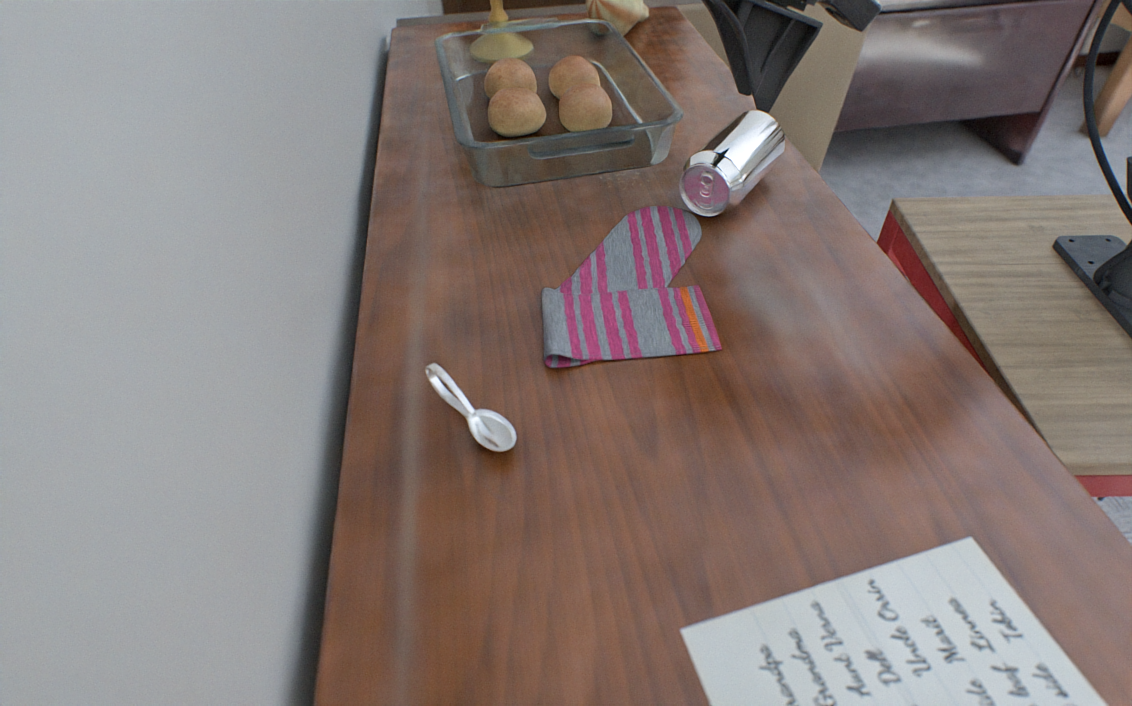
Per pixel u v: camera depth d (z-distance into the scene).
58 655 0.198
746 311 0.547
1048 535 0.396
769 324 0.535
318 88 0.614
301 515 0.417
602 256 0.602
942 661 0.345
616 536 0.401
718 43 1.183
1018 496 0.415
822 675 0.341
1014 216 0.770
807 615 0.363
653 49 0.969
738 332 0.529
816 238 0.619
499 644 0.356
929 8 1.956
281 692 0.352
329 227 0.584
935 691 0.334
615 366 0.505
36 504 0.197
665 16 1.071
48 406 0.208
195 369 0.306
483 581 0.382
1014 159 2.393
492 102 0.748
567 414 0.471
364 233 0.733
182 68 0.335
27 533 0.192
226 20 0.405
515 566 0.388
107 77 0.266
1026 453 0.439
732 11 0.514
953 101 2.167
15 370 0.196
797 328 0.531
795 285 0.570
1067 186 2.290
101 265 0.245
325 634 0.363
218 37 0.388
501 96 0.744
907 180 2.340
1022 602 0.366
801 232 0.627
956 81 2.118
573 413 0.472
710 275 0.583
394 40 1.018
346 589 0.380
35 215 0.214
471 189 0.696
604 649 0.353
